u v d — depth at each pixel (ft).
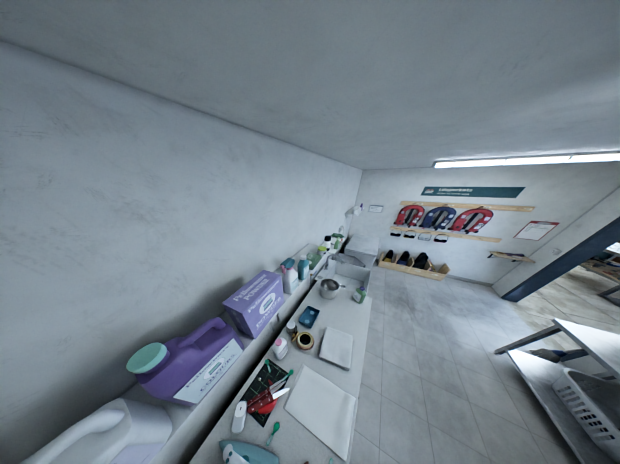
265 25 0.505
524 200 5.990
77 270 0.848
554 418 3.371
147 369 0.817
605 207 5.020
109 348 1.074
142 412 0.914
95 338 0.995
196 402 1.119
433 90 0.892
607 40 0.579
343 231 8.492
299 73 0.735
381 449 3.301
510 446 3.316
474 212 6.653
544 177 5.470
